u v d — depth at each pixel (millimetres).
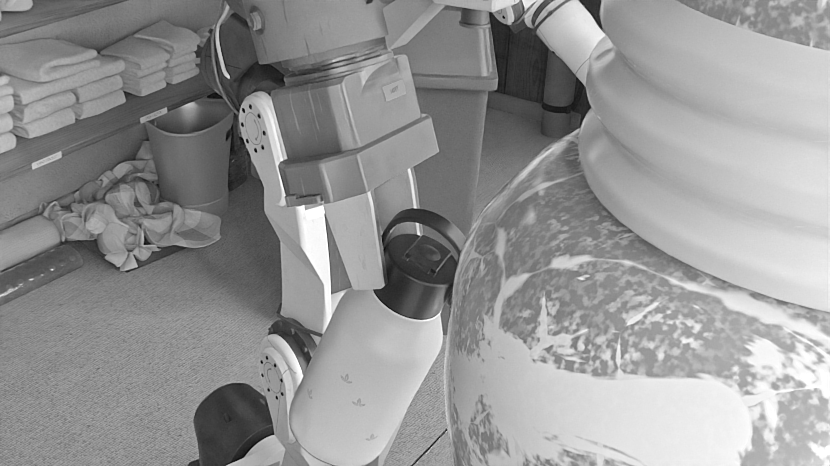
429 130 638
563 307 336
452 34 2236
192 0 3298
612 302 325
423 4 557
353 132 571
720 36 299
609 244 345
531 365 336
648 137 319
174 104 2918
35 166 2563
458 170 2382
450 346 398
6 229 2867
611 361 318
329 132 573
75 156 3073
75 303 2694
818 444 288
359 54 584
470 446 375
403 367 629
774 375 296
